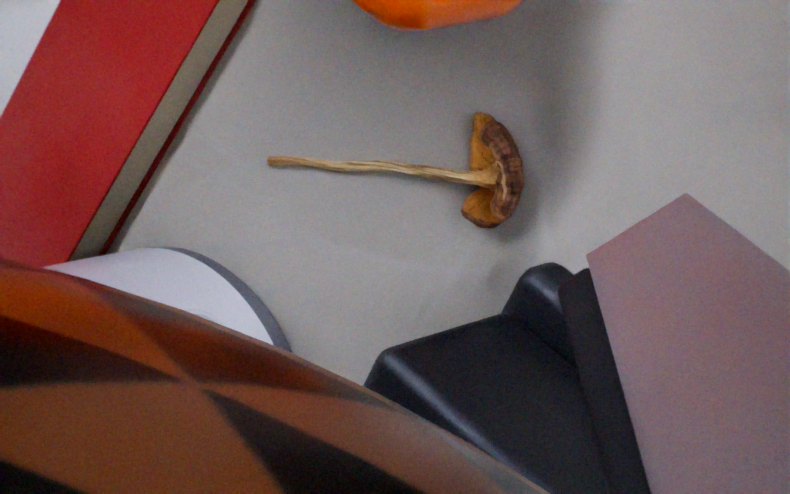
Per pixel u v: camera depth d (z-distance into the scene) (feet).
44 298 0.223
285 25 1.279
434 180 1.212
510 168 1.130
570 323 0.231
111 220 1.416
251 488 0.188
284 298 1.322
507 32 1.153
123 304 0.236
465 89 1.182
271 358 0.236
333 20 1.249
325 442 0.208
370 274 1.263
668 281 0.216
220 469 0.189
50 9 1.377
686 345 0.194
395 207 1.238
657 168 1.095
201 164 1.358
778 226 1.047
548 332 1.113
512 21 1.149
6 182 1.445
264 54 1.297
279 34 1.284
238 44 1.313
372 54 1.230
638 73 1.093
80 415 0.189
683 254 0.221
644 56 1.089
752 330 0.187
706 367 0.186
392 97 1.224
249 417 0.205
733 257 0.209
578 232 1.141
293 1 1.271
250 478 0.190
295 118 1.287
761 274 0.199
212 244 1.363
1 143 1.442
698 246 0.220
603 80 1.111
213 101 1.339
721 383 0.180
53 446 0.181
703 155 1.072
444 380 1.015
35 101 1.405
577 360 0.221
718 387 0.179
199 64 1.318
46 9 1.380
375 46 1.227
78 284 0.241
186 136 1.364
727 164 1.063
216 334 0.238
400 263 1.243
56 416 0.187
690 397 0.181
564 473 0.982
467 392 1.014
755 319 0.189
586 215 1.135
